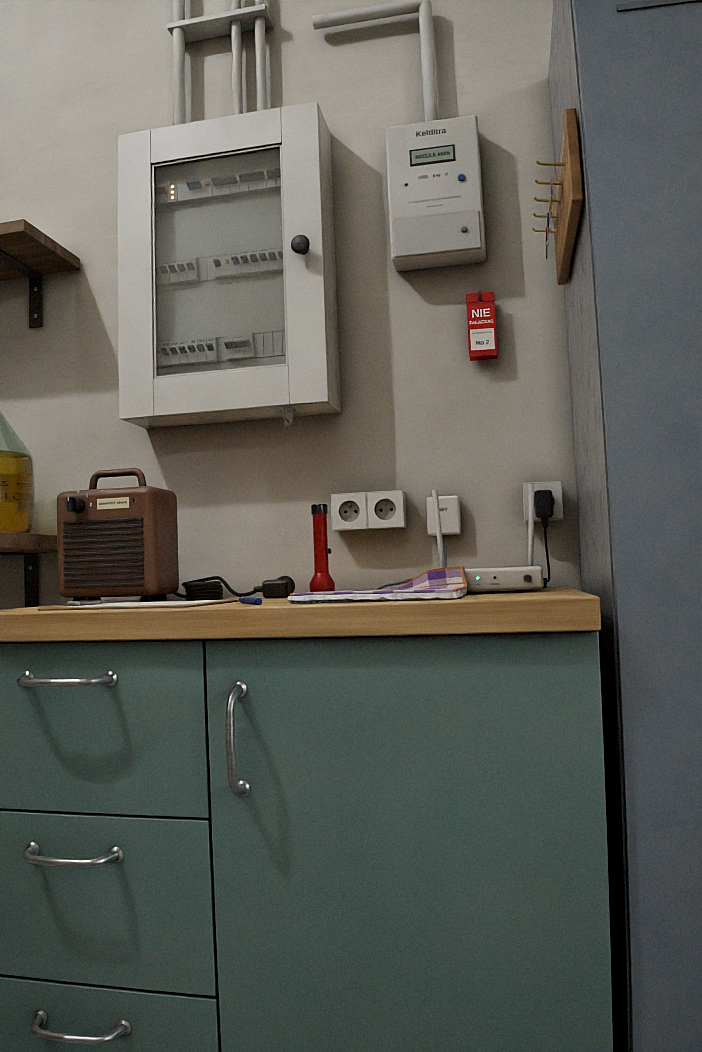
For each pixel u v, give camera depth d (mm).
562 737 933
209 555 1526
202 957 1010
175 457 1551
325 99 1524
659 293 954
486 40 1464
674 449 942
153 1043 1019
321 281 1392
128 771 1044
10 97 1675
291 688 1004
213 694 1024
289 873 992
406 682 974
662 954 915
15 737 1081
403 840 965
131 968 1030
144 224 1469
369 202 1495
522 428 1416
